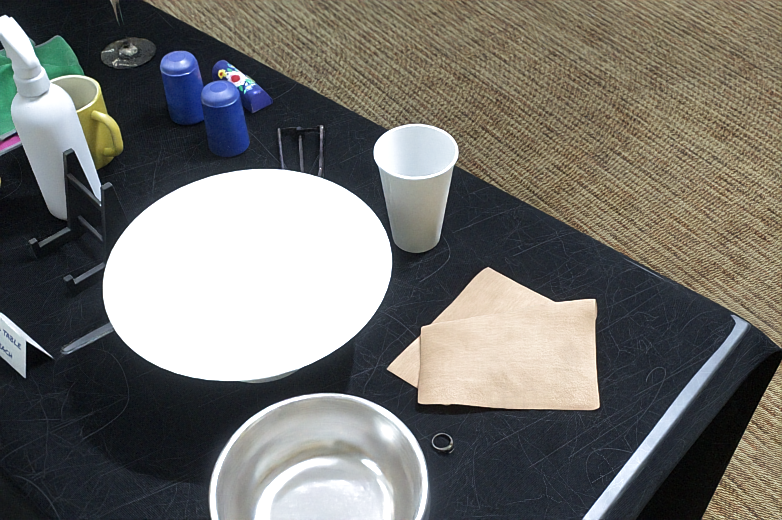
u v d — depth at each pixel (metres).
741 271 2.023
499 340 0.938
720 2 2.763
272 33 2.704
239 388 0.934
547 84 2.504
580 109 2.426
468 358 0.930
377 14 2.761
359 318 0.855
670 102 2.438
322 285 0.887
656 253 2.065
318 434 0.832
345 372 0.945
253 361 0.827
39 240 1.085
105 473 0.868
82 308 1.012
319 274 0.897
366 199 1.121
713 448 1.169
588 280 1.021
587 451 0.873
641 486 0.863
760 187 2.205
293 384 0.936
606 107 2.429
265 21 2.749
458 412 0.908
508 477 0.857
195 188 0.981
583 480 0.852
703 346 0.955
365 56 2.613
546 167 2.272
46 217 1.112
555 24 2.702
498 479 0.856
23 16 1.418
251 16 2.769
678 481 1.242
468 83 2.515
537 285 1.019
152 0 2.844
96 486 0.859
